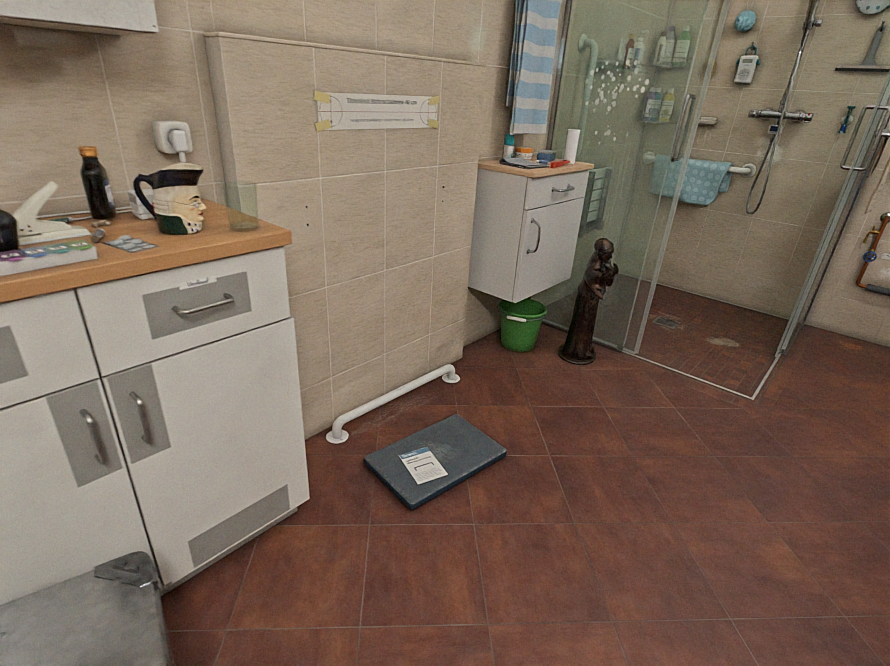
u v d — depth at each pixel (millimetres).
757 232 2963
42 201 885
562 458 1740
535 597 1255
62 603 816
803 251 2841
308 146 1385
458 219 1986
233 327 1042
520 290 2116
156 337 929
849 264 2721
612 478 1662
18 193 1011
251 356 1099
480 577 1298
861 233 2649
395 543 1380
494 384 2153
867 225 2623
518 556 1363
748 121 2829
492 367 2284
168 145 1148
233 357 1066
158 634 779
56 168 1043
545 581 1298
